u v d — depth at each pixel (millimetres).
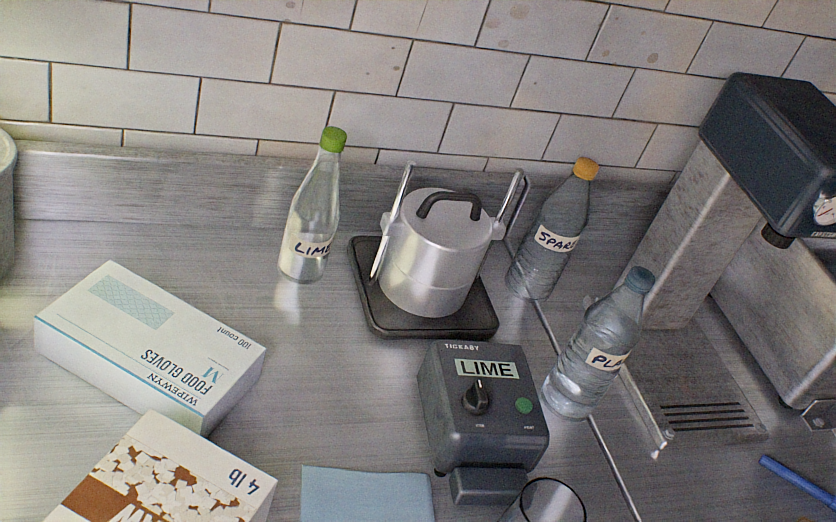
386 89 1011
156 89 934
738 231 1010
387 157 1084
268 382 900
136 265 974
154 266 980
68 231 984
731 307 1184
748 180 886
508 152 1130
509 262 1169
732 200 967
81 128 944
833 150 829
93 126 949
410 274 990
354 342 977
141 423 717
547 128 1119
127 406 831
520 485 853
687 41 1077
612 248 1262
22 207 967
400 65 993
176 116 964
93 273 880
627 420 1004
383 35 963
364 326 1001
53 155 930
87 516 644
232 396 840
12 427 781
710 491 957
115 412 822
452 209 1010
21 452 765
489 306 1067
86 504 651
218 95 959
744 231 1013
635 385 1028
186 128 978
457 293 1013
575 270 1197
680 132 1187
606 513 894
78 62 889
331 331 980
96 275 879
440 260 965
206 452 714
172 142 986
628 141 1173
